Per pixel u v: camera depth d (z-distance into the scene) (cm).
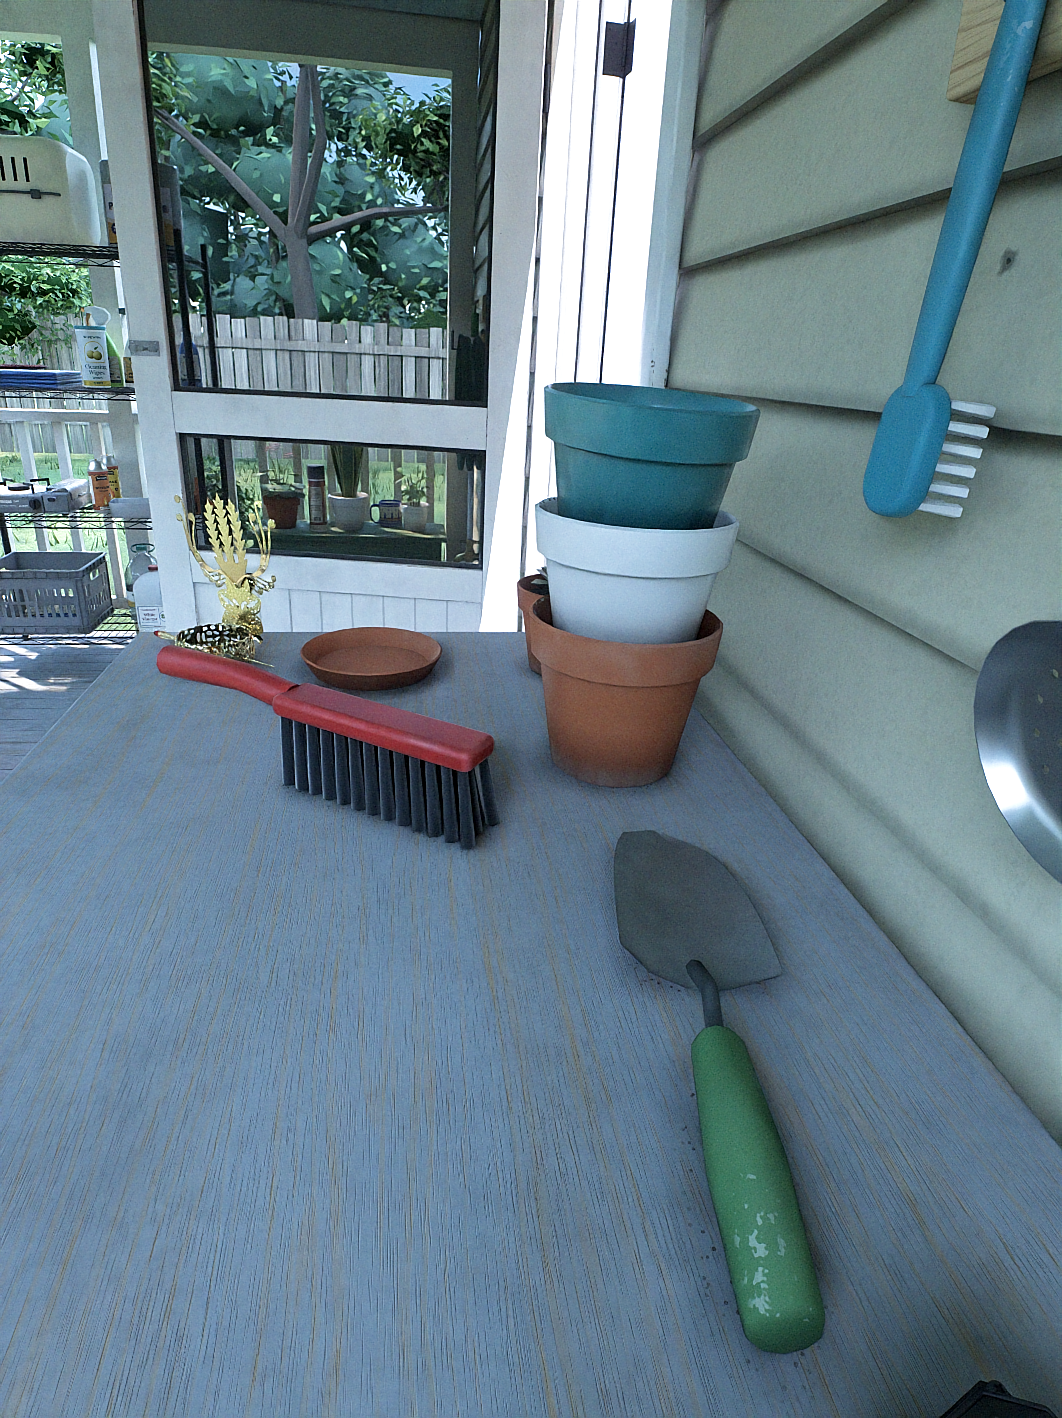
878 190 46.0
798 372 56.4
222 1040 34.3
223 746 59.8
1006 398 36.6
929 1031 37.0
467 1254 26.5
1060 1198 29.3
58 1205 27.0
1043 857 31.9
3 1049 33.0
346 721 50.3
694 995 38.5
